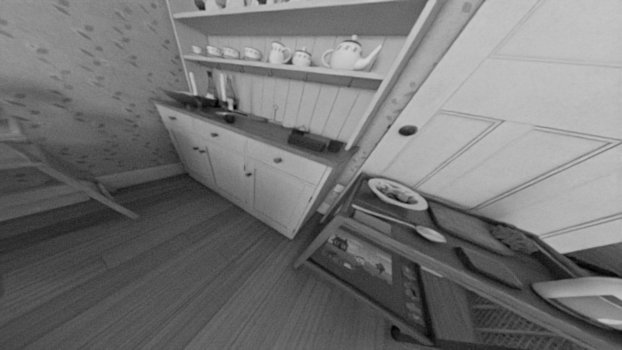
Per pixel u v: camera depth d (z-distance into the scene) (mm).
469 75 401
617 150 368
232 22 649
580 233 490
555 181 446
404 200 473
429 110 479
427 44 489
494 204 551
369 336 589
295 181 591
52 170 561
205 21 697
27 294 513
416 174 622
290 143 535
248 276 699
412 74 543
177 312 544
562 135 398
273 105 900
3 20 513
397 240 314
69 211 819
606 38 303
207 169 1019
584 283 245
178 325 516
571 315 258
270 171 644
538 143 424
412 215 450
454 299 794
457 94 431
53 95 664
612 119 346
